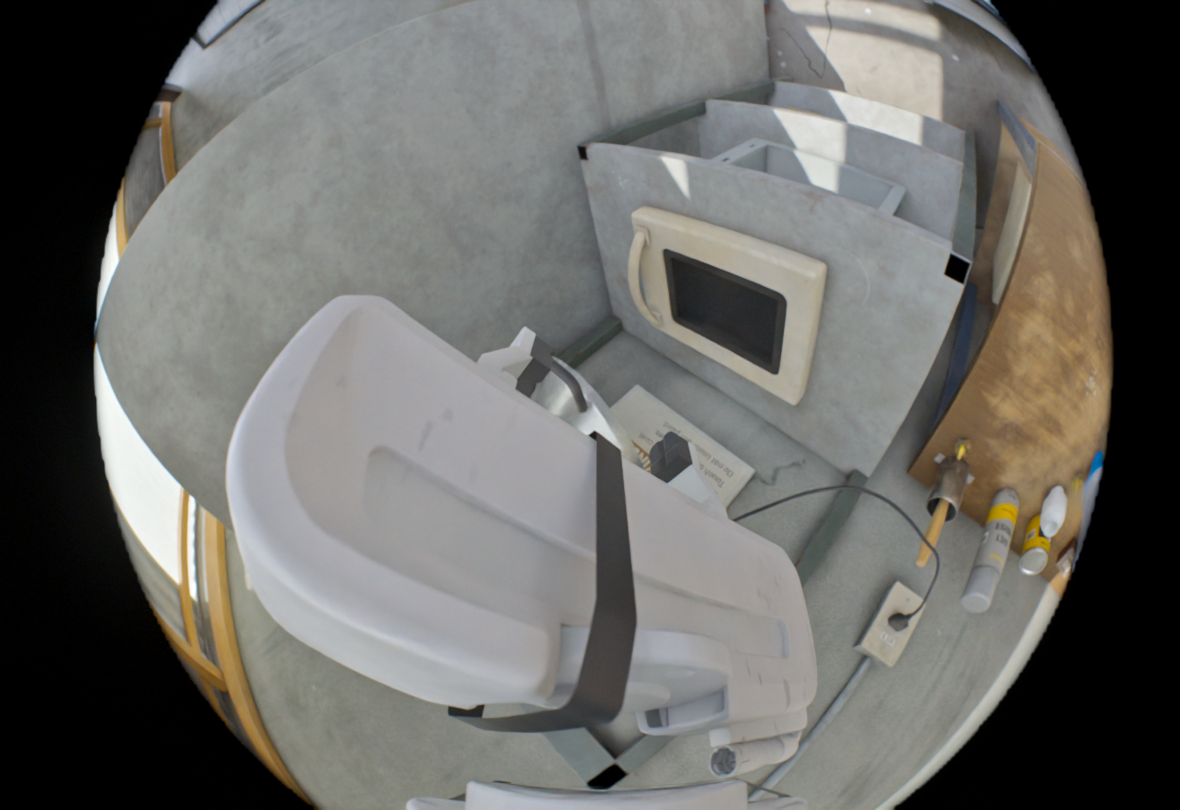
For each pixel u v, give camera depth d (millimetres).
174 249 305
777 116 722
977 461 423
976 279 758
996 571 299
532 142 685
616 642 57
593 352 965
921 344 381
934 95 689
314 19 1287
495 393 97
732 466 680
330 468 53
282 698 423
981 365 368
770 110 726
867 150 603
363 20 1517
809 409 618
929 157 498
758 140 785
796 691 89
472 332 784
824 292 475
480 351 818
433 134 555
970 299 741
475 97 570
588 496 96
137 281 251
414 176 567
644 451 743
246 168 361
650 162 595
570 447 104
